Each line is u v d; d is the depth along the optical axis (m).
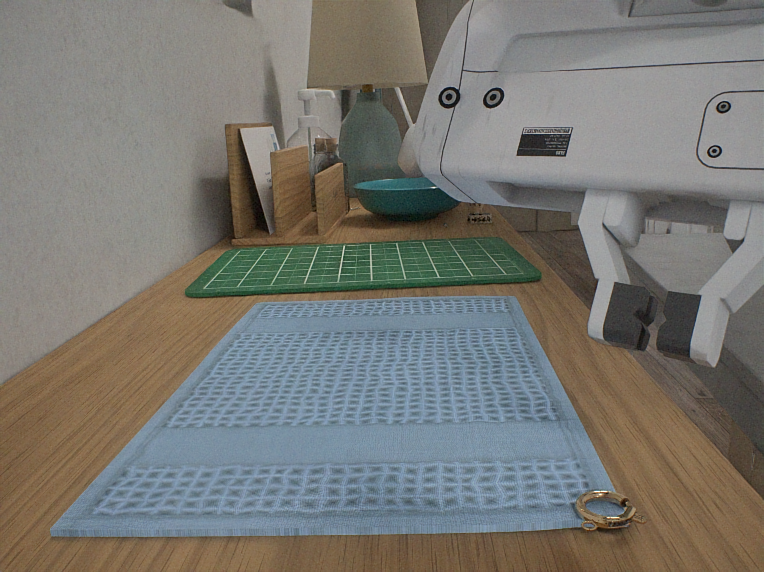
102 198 0.472
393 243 0.660
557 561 0.187
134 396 0.319
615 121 0.212
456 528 0.202
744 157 0.186
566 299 0.450
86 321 0.444
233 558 0.195
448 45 0.254
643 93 0.209
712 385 0.562
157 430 0.275
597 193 0.217
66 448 0.269
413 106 5.198
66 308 0.418
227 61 0.811
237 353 0.364
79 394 0.324
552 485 0.221
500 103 0.239
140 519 0.212
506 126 0.235
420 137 0.255
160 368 0.355
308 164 0.866
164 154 0.595
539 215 5.332
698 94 0.199
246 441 0.263
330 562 0.192
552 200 0.250
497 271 0.523
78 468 0.252
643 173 0.203
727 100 0.193
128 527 0.208
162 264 0.583
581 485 0.220
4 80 0.358
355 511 0.212
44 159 0.397
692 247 0.899
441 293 0.480
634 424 0.267
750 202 0.189
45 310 0.394
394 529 0.203
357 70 0.998
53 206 0.406
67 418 0.297
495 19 0.246
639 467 0.234
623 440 0.254
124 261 0.506
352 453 0.249
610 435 0.259
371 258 0.594
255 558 0.195
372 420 0.276
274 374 0.332
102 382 0.339
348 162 1.077
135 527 0.208
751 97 0.189
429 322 0.404
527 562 0.188
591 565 0.185
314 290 0.499
